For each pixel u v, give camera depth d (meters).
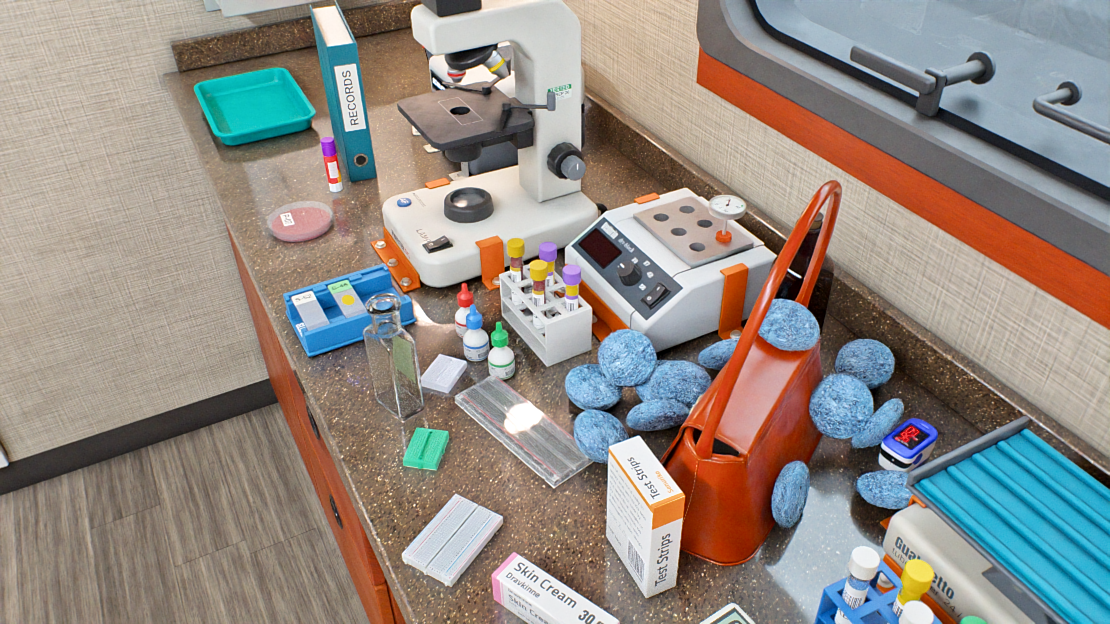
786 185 1.115
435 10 1.005
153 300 1.991
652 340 1.009
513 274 1.046
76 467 2.127
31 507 2.042
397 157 1.437
